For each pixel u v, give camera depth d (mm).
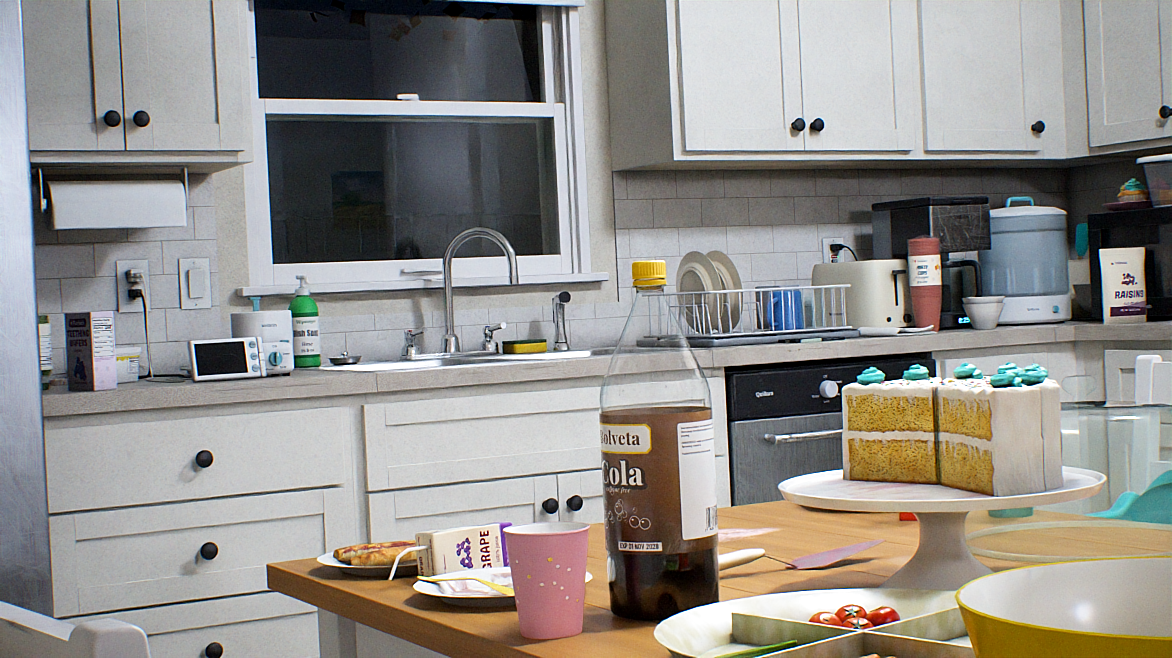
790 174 4728
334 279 4116
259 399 3345
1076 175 5200
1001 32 4702
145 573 3251
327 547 3420
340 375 3429
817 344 4004
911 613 1460
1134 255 4364
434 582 1756
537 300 4349
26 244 2952
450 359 4042
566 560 1494
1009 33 4716
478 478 3586
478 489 3584
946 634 1396
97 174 3806
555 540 1488
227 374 3396
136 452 3237
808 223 4756
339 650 1961
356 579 1881
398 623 1689
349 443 3467
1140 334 4211
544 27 4446
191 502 3289
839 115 4428
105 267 3813
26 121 2956
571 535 1494
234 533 3336
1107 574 1169
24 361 2949
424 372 3517
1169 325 4131
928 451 1630
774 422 3953
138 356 3577
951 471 1600
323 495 3418
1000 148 4685
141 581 3239
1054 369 4409
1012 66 4720
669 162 4264
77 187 3561
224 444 3320
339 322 4080
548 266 4400
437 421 3551
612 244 4458
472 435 3589
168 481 3266
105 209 3576
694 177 4574
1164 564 1168
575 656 1422
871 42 4481
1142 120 4559
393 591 1790
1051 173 5202
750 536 2064
